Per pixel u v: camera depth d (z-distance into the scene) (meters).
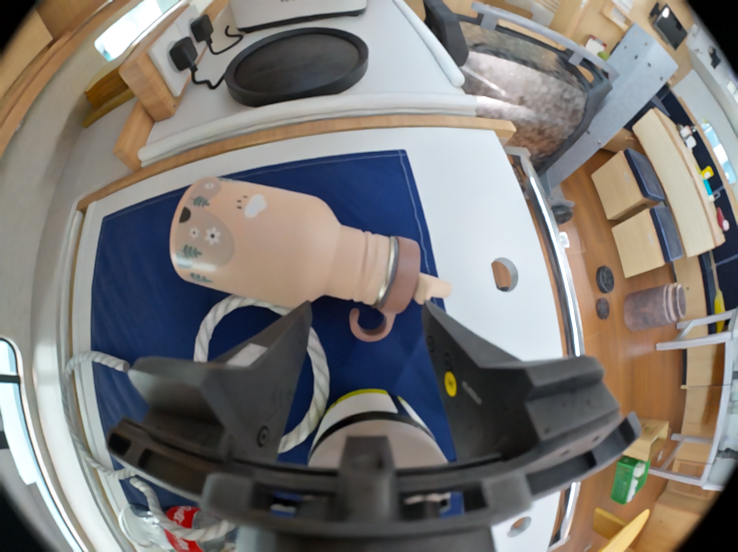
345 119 0.230
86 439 0.146
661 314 0.783
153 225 0.197
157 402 0.051
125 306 0.177
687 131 0.593
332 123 0.228
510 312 0.187
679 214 0.799
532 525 0.133
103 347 0.166
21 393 0.104
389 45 0.272
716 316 0.572
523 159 0.286
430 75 0.255
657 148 0.851
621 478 0.743
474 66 0.502
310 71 0.230
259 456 0.068
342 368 0.174
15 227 0.128
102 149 0.222
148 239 0.194
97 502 0.107
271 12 0.255
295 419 0.164
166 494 0.134
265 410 0.076
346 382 0.171
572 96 0.506
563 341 1.061
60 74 0.131
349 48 0.244
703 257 0.790
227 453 0.050
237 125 0.215
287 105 0.212
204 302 0.182
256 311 0.182
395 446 0.089
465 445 0.074
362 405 0.125
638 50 0.251
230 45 0.270
